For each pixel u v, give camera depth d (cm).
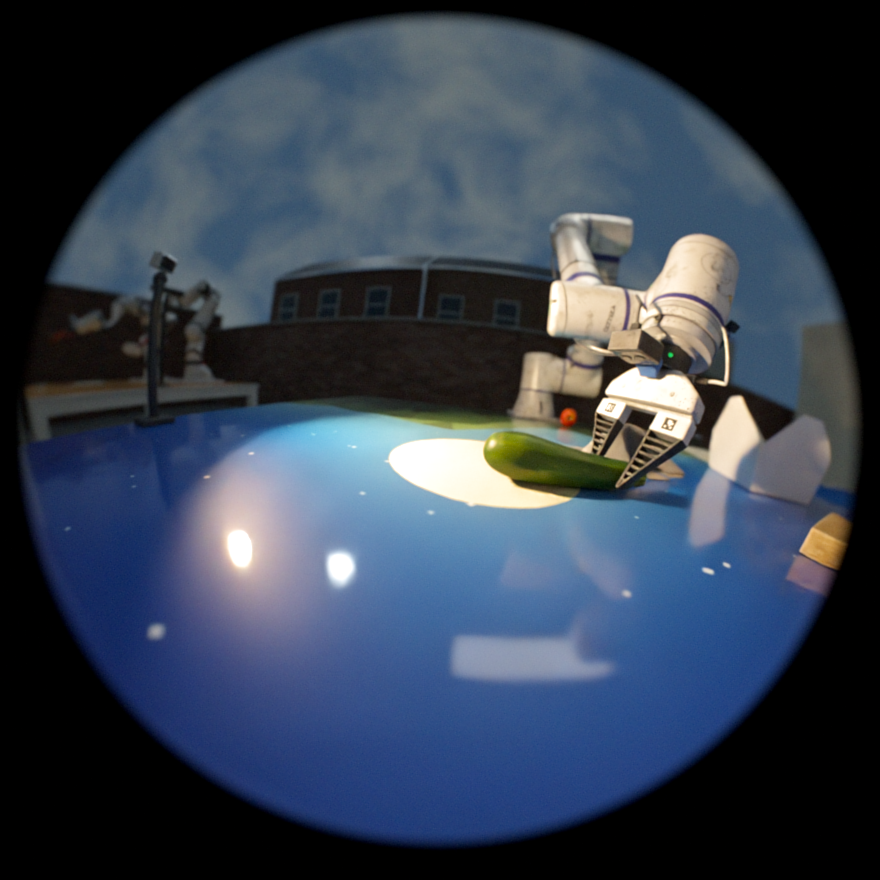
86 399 35.1
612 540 13.6
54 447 8.9
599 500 20.3
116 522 6.8
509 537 14.2
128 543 6.2
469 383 382.6
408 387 395.3
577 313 31.1
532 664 5.9
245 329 413.2
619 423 24.4
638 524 15.5
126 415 244.0
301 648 5.6
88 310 138.8
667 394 18.2
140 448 16.5
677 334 17.5
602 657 5.7
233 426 32.5
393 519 15.1
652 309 20.0
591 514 17.5
